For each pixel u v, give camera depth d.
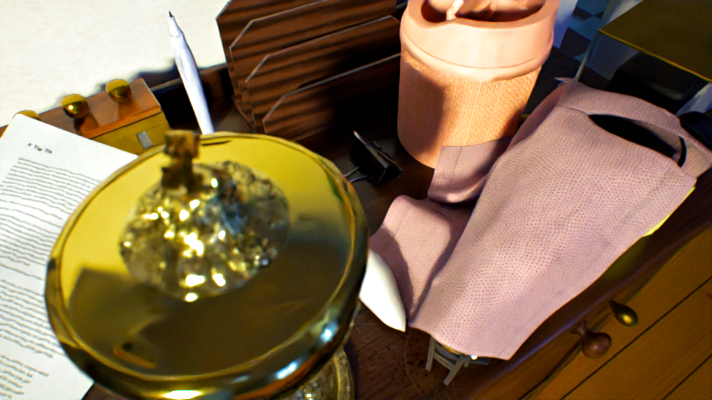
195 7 0.491
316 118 0.485
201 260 0.157
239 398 0.156
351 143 0.489
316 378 0.183
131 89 0.441
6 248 0.404
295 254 0.168
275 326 0.155
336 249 0.174
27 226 0.414
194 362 0.147
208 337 0.151
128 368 0.147
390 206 0.409
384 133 0.499
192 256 0.157
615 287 0.383
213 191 0.154
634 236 0.284
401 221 0.398
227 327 0.152
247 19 0.471
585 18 2.469
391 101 0.526
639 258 0.400
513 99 0.399
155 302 0.155
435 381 0.334
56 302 0.162
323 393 0.313
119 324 0.154
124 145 0.431
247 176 0.182
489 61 0.361
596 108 0.302
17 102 0.458
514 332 0.297
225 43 0.476
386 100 0.522
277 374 0.150
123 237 0.166
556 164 0.282
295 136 0.485
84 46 0.457
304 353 0.153
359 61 0.506
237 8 0.458
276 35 0.466
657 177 0.268
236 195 0.164
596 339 0.453
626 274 0.390
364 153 0.455
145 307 0.155
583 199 0.272
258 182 0.181
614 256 0.288
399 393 0.329
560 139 0.288
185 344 0.150
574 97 0.312
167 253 0.158
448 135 0.427
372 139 0.493
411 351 0.348
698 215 0.429
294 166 0.198
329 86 0.465
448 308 0.269
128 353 0.150
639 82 0.401
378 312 0.344
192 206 0.151
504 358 0.313
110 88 0.412
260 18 0.447
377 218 0.427
